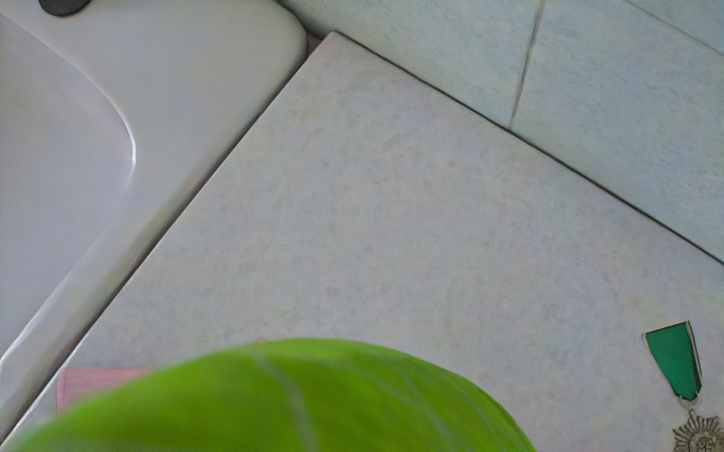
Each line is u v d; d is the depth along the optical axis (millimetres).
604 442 380
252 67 471
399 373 126
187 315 421
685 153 343
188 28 486
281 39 477
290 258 428
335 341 145
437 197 433
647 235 415
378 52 468
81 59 486
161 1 495
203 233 437
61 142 618
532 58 360
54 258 585
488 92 421
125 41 487
